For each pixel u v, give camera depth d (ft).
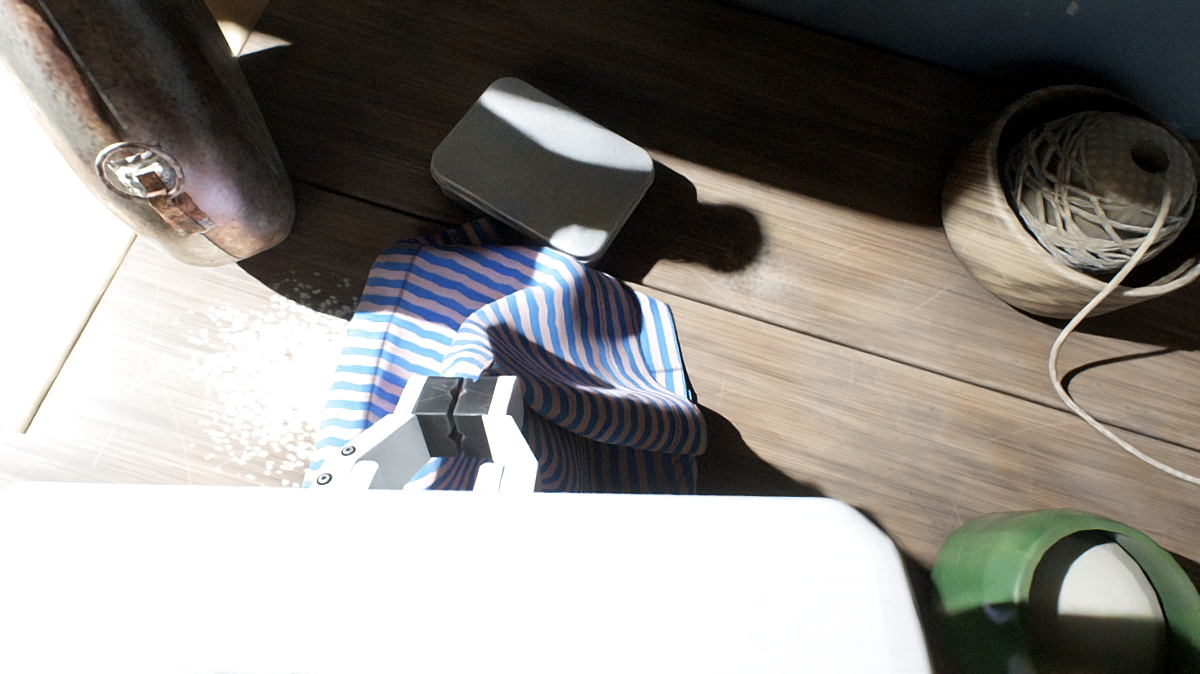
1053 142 0.920
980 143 0.983
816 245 1.061
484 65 1.124
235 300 0.950
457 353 0.658
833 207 1.088
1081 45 1.103
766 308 1.017
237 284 0.959
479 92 1.105
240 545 0.392
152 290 0.945
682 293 1.017
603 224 0.960
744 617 0.341
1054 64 1.152
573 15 1.176
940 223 1.095
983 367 1.014
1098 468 0.975
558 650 0.332
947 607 0.806
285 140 1.044
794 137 1.128
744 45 1.186
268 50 1.097
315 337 0.942
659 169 1.084
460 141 0.987
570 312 0.889
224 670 0.334
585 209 0.966
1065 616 0.753
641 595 0.354
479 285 0.927
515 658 0.329
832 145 1.129
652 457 0.912
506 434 0.496
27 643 0.348
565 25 1.167
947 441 0.969
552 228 0.951
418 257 0.902
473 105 1.011
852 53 1.201
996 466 0.963
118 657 0.340
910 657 0.321
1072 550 0.778
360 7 1.143
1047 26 1.089
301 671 0.330
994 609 0.725
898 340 1.017
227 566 0.381
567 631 0.340
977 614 0.747
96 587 0.374
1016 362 1.021
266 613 0.356
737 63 1.171
